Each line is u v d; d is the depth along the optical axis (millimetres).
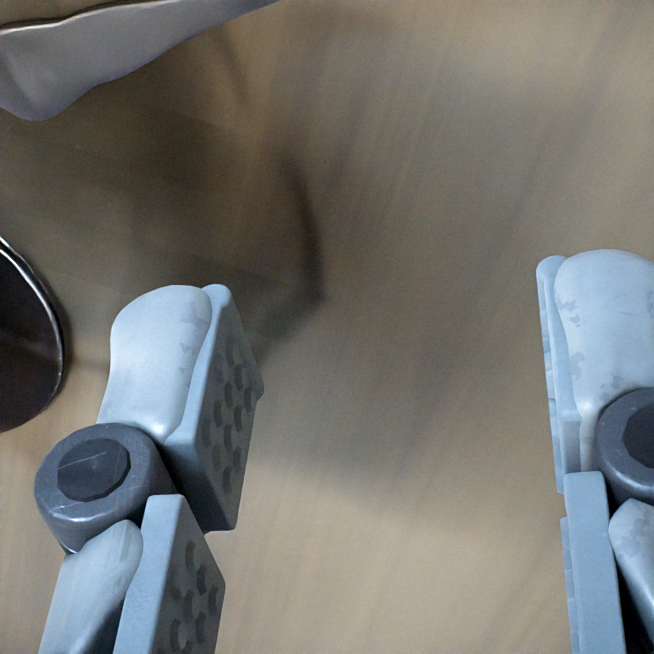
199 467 125
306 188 238
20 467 307
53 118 238
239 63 223
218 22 214
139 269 259
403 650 326
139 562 113
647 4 202
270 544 308
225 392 133
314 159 234
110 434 123
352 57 218
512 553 293
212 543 312
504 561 296
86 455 121
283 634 331
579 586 103
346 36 216
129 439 122
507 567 297
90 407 289
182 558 116
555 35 209
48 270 263
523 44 211
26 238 258
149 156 239
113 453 121
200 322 132
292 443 283
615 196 226
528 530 287
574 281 125
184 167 240
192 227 249
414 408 269
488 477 279
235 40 221
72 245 257
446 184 232
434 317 252
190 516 119
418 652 325
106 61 225
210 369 129
